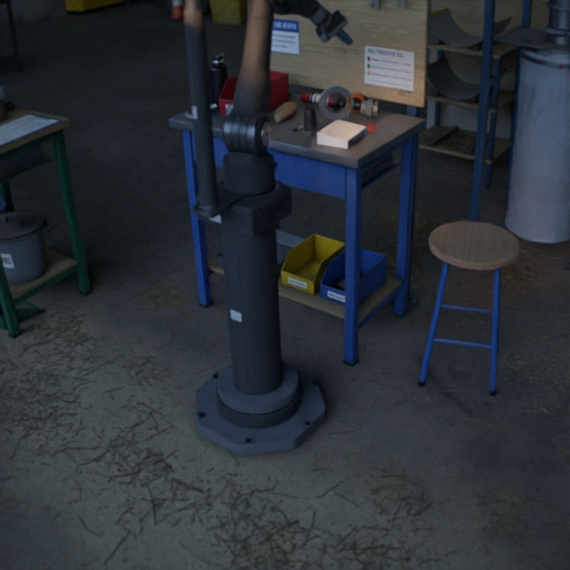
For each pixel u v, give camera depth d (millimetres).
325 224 3829
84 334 3011
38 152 2910
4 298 2905
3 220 3045
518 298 3138
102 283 3381
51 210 4134
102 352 2903
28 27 9754
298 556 2004
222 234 2172
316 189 2505
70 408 2602
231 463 2344
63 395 2665
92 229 3889
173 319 3100
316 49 2788
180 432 2481
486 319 3009
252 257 2160
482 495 2163
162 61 7208
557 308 3055
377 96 2717
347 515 2132
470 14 4194
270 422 2414
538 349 2808
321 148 2387
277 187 2133
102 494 2230
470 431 2426
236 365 2401
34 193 4370
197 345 2930
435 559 1963
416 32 2497
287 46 2863
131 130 5315
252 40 2004
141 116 5604
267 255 2181
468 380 2666
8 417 2560
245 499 2205
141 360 2848
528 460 2285
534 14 3947
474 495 2172
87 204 4180
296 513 2148
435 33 3990
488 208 3940
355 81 2747
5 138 2707
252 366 2366
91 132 5332
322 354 2848
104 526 2114
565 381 2625
